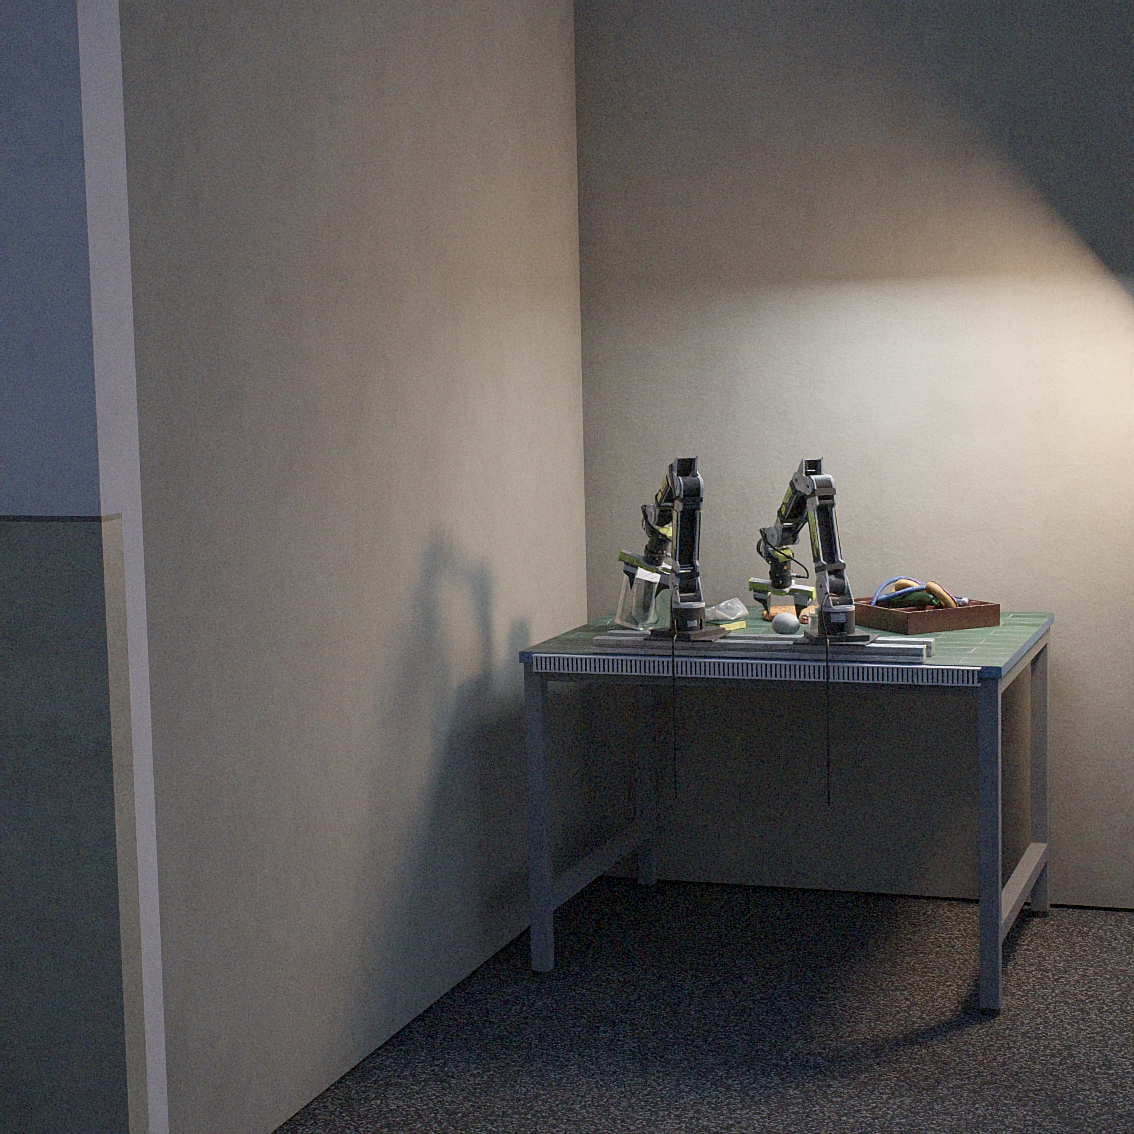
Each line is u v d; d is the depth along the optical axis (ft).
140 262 13.788
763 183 21.464
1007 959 19.674
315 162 16.209
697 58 21.535
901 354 21.220
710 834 22.383
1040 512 20.965
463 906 19.293
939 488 21.247
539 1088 16.622
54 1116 13.966
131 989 13.800
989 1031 17.709
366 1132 15.797
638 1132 15.672
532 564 20.915
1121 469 20.682
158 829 14.098
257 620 15.399
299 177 15.954
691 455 22.002
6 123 13.283
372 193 17.208
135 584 13.778
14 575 13.618
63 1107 13.937
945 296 21.025
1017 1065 16.894
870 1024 17.949
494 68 19.763
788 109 21.306
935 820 21.623
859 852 21.905
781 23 21.235
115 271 13.499
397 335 17.719
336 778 16.702
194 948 14.582
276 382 15.637
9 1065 14.032
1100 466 20.740
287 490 15.829
